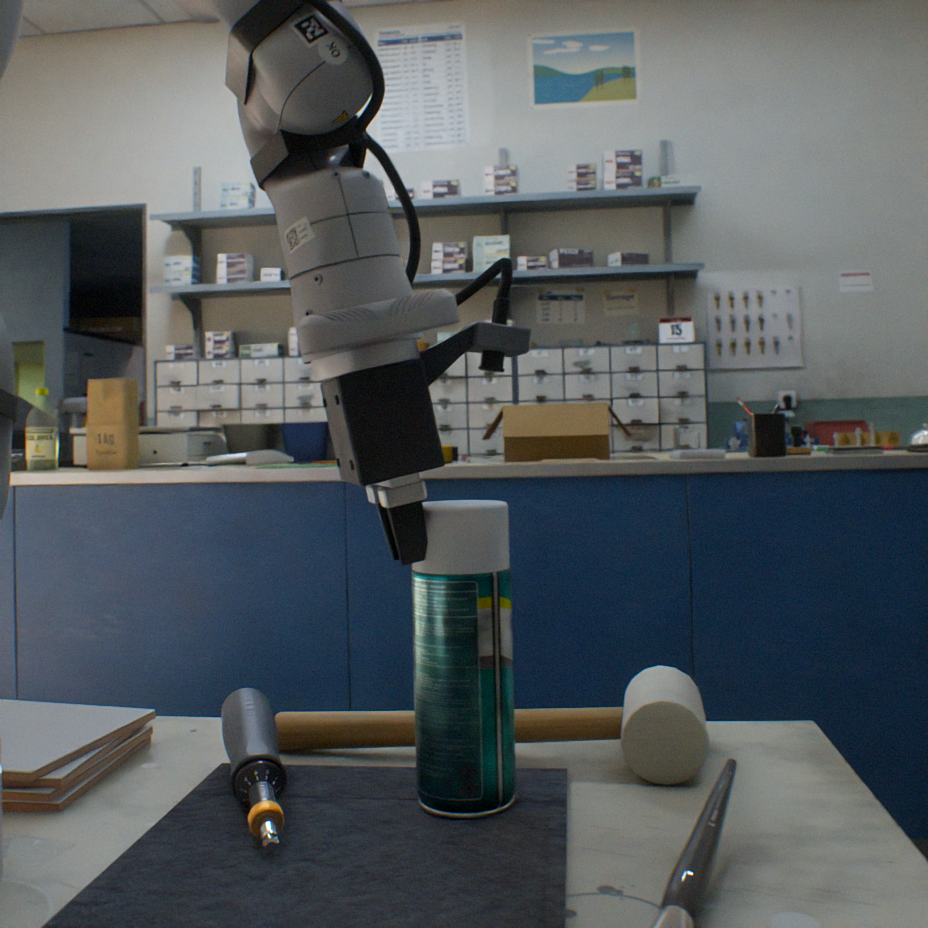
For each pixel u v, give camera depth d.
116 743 0.704
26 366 11.404
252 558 2.227
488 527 0.595
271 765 0.599
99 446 2.355
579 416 2.413
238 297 4.461
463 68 4.428
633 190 4.047
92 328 9.109
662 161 4.280
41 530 2.289
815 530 2.090
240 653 2.218
